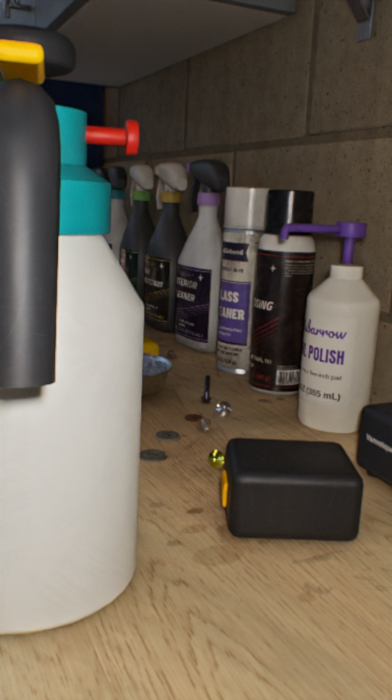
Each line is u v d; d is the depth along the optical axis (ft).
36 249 0.755
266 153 3.095
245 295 2.699
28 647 1.053
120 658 1.038
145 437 1.989
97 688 0.973
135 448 1.170
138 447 1.201
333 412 2.099
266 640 1.098
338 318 2.034
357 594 1.241
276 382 2.462
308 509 1.393
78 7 2.909
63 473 1.032
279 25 2.952
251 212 2.626
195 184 3.195
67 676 0.994
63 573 1.071
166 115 4.182
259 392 2.514
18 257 0.746
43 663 1.019
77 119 1.050
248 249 2.658
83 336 1.002
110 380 1.058
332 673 1.030
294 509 1.392
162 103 4.233
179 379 2.644
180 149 4.011
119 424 1.096
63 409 1.009
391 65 2.312
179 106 3.992
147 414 2.200
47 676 0.992
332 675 1.025
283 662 1.048
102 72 4.385
